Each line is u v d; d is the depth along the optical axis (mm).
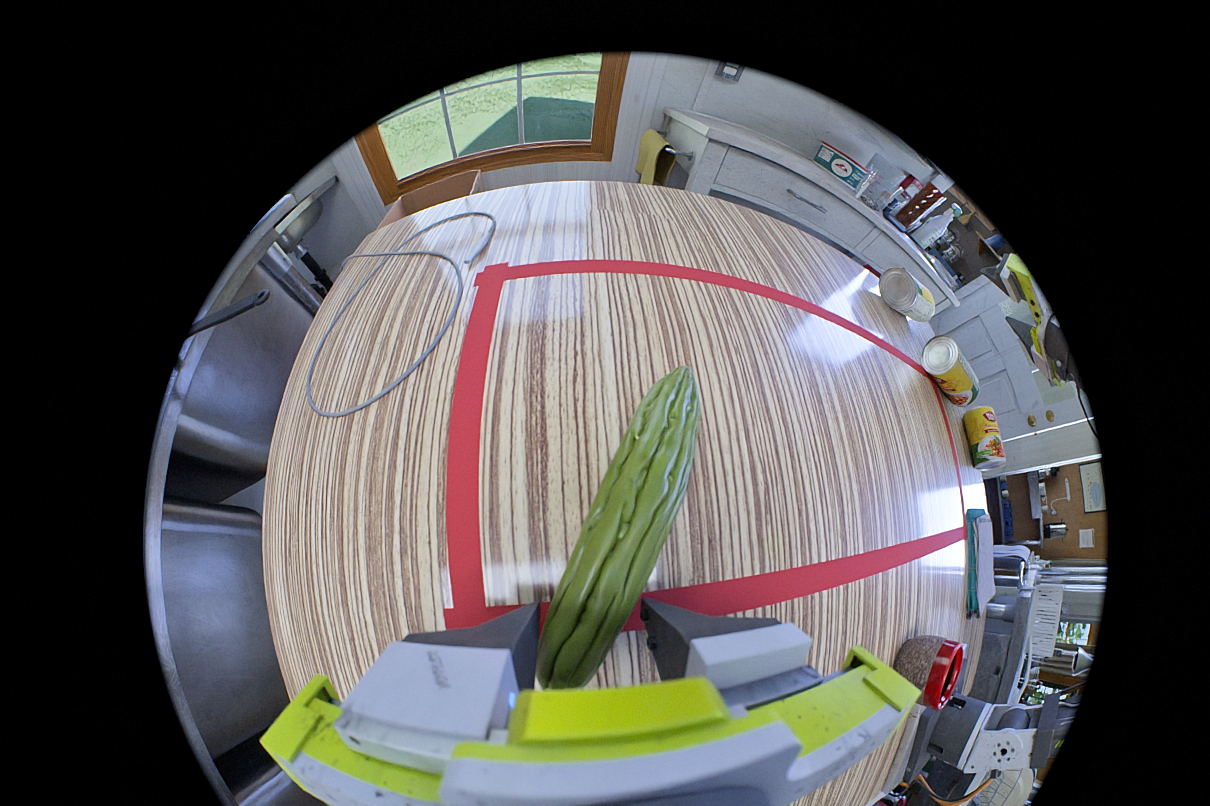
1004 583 366
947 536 198
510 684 61
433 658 56
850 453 170
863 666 66
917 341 222
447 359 133
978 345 447
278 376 185
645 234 157
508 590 135
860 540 168
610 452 145
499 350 138
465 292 135
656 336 152
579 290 146
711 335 157
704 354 155
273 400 191
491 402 137
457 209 133
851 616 165
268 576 103
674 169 394
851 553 166
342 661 115
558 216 147
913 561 181
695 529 149
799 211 273
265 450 200
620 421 146
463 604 131
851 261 211
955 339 591
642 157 282
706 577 149
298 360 108
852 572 165
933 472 196
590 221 151
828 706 54
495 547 135
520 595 136
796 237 191
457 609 130
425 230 128
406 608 126
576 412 143
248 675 125
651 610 115
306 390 110
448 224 132
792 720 53
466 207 134
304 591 112
